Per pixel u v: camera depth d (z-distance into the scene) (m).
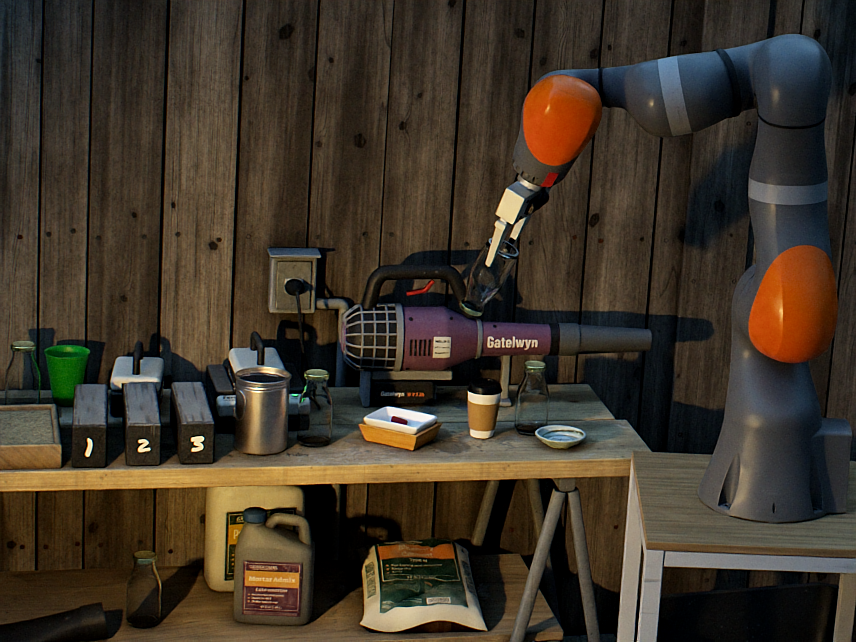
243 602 3.896
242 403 3.751
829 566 3.522
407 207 4.191
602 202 4.327
